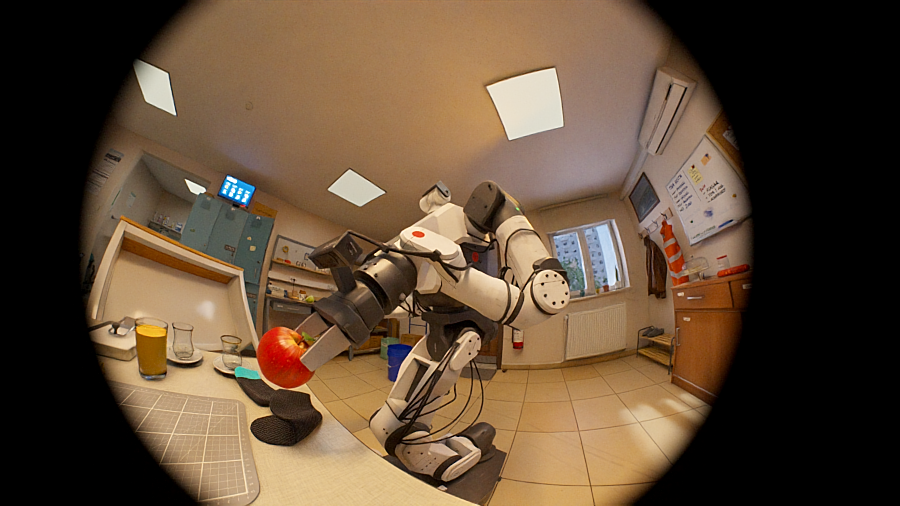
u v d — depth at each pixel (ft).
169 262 1.153
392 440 0.768
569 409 1.761
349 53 1.840
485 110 3.253
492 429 1.410
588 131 2.605
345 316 0.551
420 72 2.460
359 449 0.396
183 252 1.453
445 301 1.484
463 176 5.878
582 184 4.793
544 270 0.779
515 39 1.238
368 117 3.669
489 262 1.806
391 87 2.846
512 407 2.849
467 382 5.111
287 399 0.582
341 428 0.535
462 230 1.450
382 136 4.340
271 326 5.735
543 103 2.494
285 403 0.539
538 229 6.937
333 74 2.278
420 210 8.393
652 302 2.036
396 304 0.798
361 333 0.557
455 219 1.486
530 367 5.184
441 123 3.854
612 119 1.747
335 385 4.146
